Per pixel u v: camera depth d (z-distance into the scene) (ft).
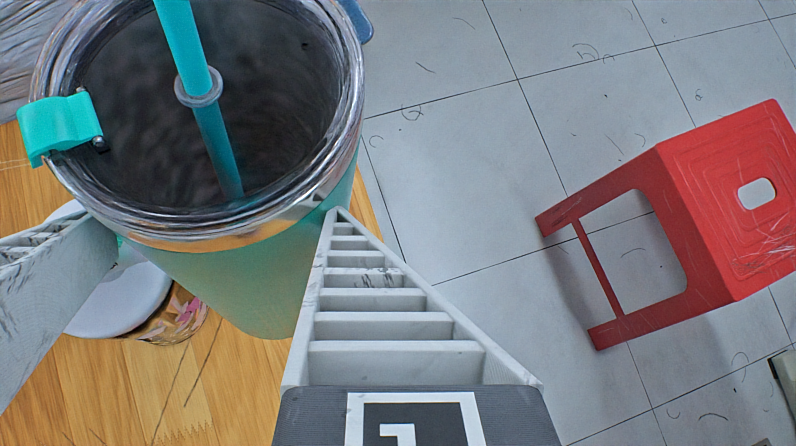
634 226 4.335
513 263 4.155
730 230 2.778
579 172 4.404
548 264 4.181
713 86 4.767
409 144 4.313
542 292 4.120
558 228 3.992
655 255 4.291
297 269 0.644
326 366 0.318
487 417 0.261
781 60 4.939
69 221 0.513
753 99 4.782
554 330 4.056
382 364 0.319
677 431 3.953
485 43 4.620
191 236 0.460
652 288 4.218
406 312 0.359
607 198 3.366
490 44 4.623
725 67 4.837
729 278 2.707
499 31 4.666
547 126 4.479
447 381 0.325
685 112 4.662
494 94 4.503
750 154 2.910
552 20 4.754
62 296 0.472
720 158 2.881
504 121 4.450
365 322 0.350
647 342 4.104
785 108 4.800
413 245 4.111
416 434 0.249
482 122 4.427
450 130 4.380
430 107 4.413
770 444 3.781
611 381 4.001
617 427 3.919
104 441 1.315
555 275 4.164
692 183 2.823
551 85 4.583
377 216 4.139
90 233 0.523
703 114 4.678
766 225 2.810
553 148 4.434
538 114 4.499
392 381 0.323
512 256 4.168
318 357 0.316
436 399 0.271
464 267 4.108
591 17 4.809
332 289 0.389
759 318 4.249
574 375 3.985
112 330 0.948
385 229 4.120
